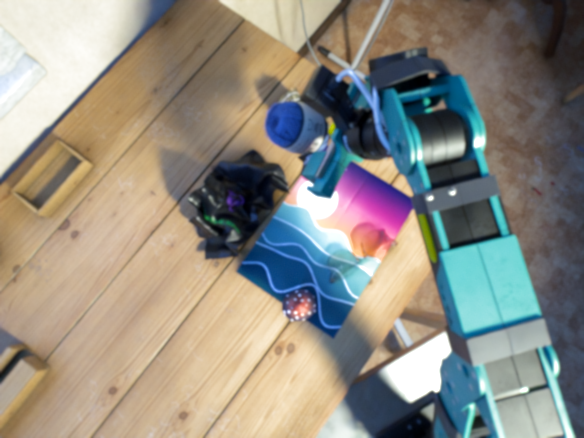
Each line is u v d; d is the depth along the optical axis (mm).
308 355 624
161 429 602
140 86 731
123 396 616
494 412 291
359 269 651
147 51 747
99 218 676
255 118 714
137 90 729
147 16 761
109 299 646
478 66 1574
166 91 728
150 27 787
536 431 290
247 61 739
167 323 637
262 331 633
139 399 612
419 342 701
